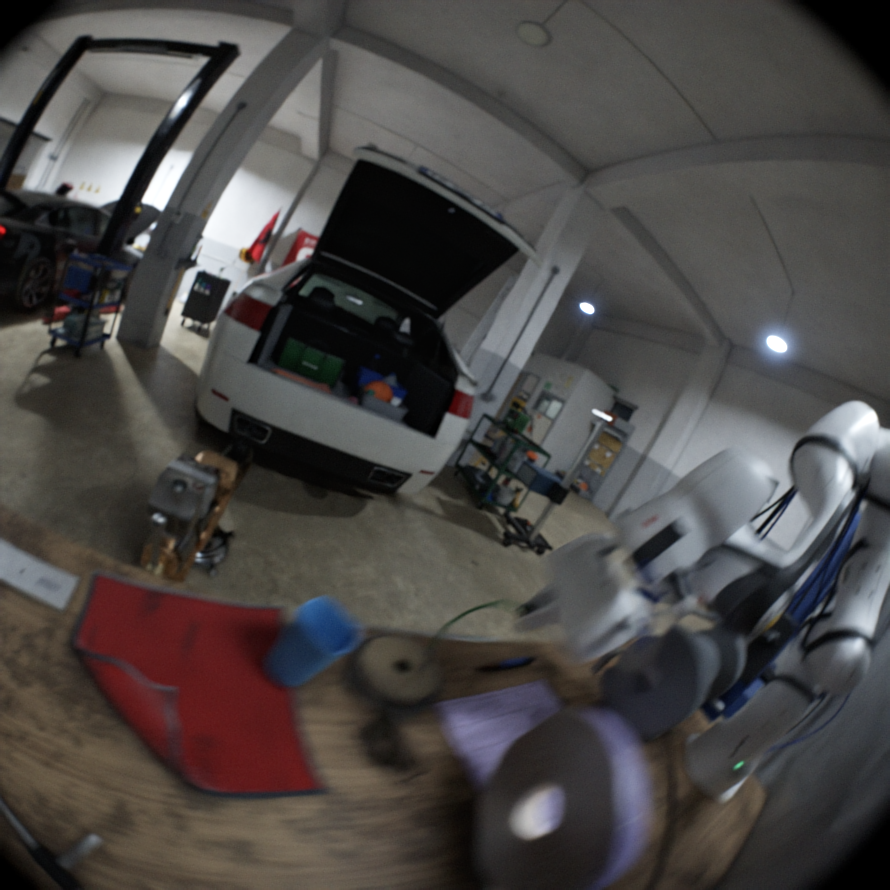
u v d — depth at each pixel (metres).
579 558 0.394
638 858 0.200
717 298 4.716
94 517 1.204
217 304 5.130
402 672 0.431
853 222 1.233
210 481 1.155
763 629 0.239
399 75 2.845
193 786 0.171
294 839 0.170
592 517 6.640
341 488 2.859
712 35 0.722
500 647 0.571
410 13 1.812
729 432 5.554
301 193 6.756
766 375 4.981
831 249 1.793
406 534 2.701
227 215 6.452
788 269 2.704
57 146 3.213
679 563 0.283
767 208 2.162
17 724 0.095
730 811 0.261
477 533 3.355
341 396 2.396
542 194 4.819
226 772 0.200
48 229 1.908
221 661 0.311
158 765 0.169
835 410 0.296
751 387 5.267
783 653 2.921
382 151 1.504
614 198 3.587
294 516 2.184
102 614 0.258
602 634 0.263
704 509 0.288
